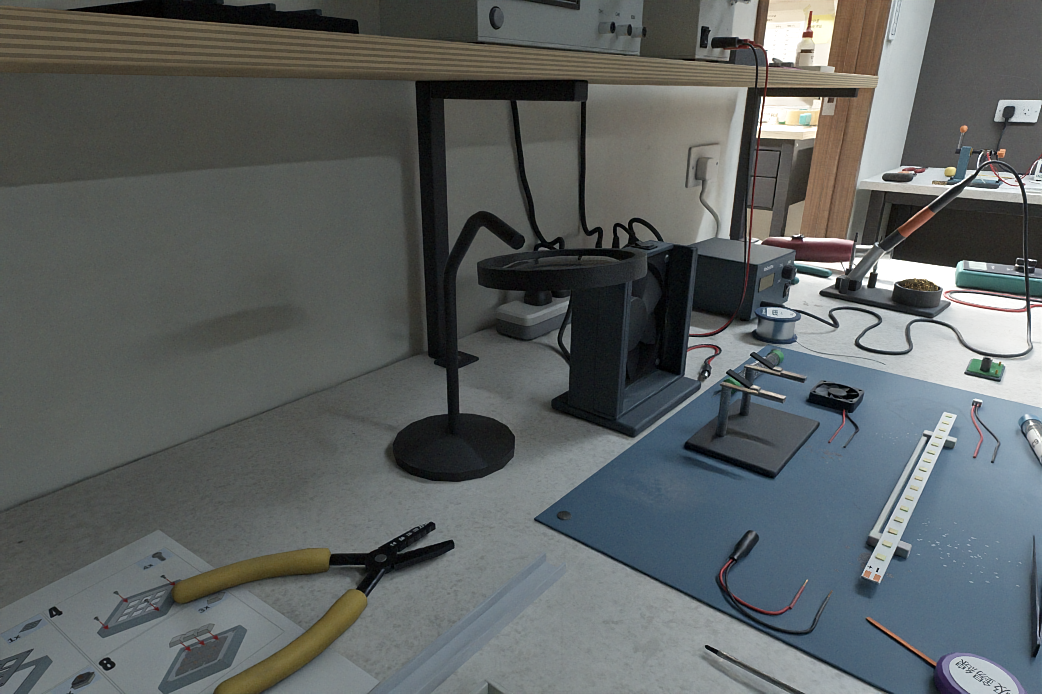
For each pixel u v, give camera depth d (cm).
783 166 218.2
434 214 66.3
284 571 39.7
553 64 45.6
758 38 124.1
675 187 114.4
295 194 58.8
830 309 90.2
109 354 50.0
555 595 38.8
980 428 58.0
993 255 240.7
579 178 91.7
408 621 36.8
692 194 120.1
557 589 39.2
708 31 67.8
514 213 82.7
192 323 54.4
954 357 74.1
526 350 75.3
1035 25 216.2
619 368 55.2
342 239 63.8
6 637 35.5
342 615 35.5
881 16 186.5
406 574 40.4
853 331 82.0
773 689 32.8
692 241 124.9
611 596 38.7
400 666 33.9
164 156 49.7
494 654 34.7
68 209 45.7
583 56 48.0
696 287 87.8
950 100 235.9
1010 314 88.7
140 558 41.5
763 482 49.8
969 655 33.3
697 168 116.9
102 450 51.3
